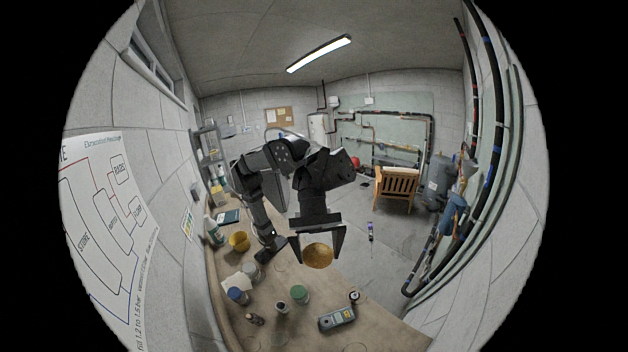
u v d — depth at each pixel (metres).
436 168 1.450
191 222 0.535
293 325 0.297
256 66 1.522
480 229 0.237
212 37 0.582
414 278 0.917
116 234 0.077
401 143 2.218
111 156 0.095
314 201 0.268
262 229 0.515
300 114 3.524
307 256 0.287
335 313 0.308
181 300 0.173
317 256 0.279
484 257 0.139
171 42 0.331
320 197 0.274
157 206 0.283
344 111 3.080
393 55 1.172
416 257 1.129
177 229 0.369
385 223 1.760
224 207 1.023
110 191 0.086
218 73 1.352
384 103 2.191
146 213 0.209
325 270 0.499
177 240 0.334
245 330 0.264
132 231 0.130
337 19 0.630
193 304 0.207
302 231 0.265
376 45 1.009
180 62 0.652
